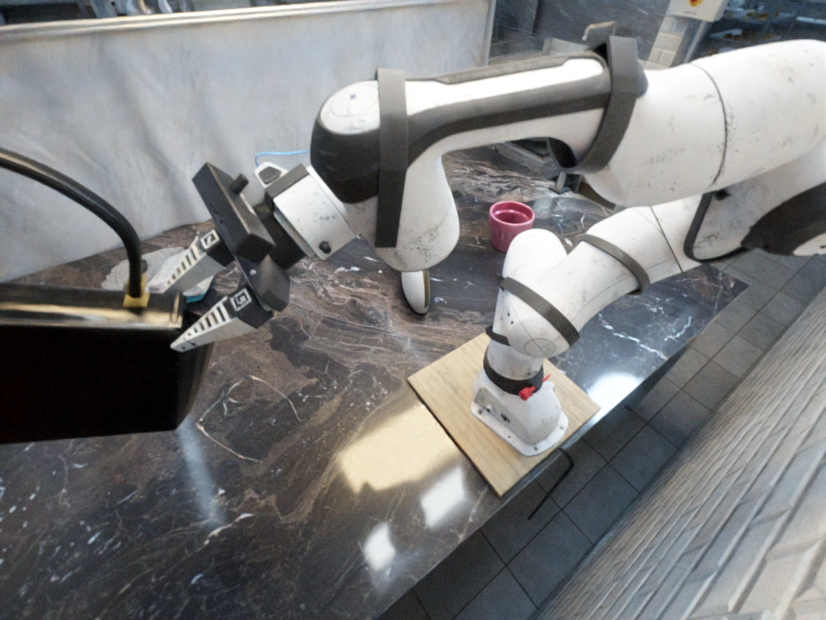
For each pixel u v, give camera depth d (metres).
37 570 0.622
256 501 0.703
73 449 0.762
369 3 1.212
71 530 0.663
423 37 1.419
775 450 0.593
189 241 1.252
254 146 1.303
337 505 0.701
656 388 1.804
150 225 1.251
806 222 0.332
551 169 2.565
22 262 1.110
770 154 0.293
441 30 1.441
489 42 1.565
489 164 1.702
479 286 1.131
